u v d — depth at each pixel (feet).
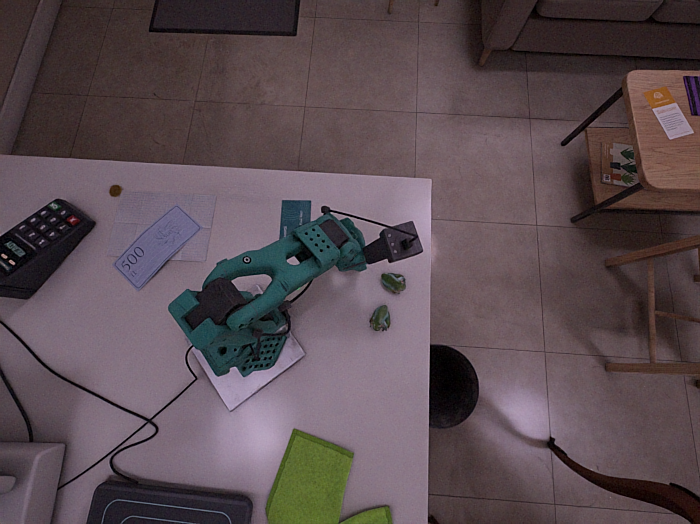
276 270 0.974
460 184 5.039
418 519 1.474
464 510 4.050
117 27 5.781
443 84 5.450
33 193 1.855
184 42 5.694
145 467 1.533
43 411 1.592
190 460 1.538
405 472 1.518
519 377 4.396
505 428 4.256
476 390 3.453
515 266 4.740
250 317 0.871
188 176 1.869
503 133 5.232
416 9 5.808
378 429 1.560
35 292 1.726
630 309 4.585
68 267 1.755
